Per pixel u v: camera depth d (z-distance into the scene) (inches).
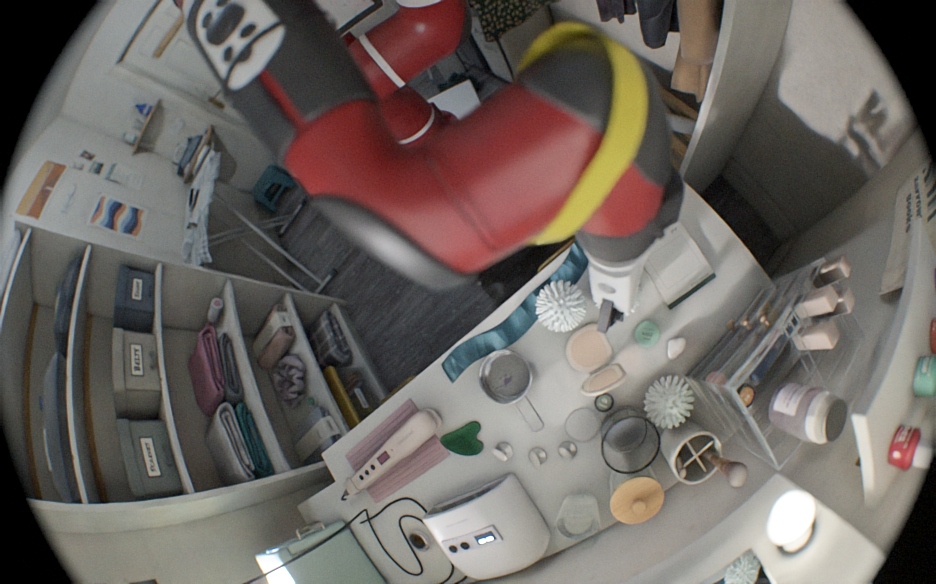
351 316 64.20
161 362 21.05
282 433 44.28
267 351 46.06
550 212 5.84
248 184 78.93
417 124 24.25
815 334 6.57
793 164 21.33
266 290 46.29
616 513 12.86
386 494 22.11
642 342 16.45
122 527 8.59
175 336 35.08
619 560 11.80
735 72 11.33
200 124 50.92
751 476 9.30
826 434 4.38
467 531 15.88
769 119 20.54
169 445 17.71
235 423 27.93
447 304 55.55
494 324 20.76
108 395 17.97
